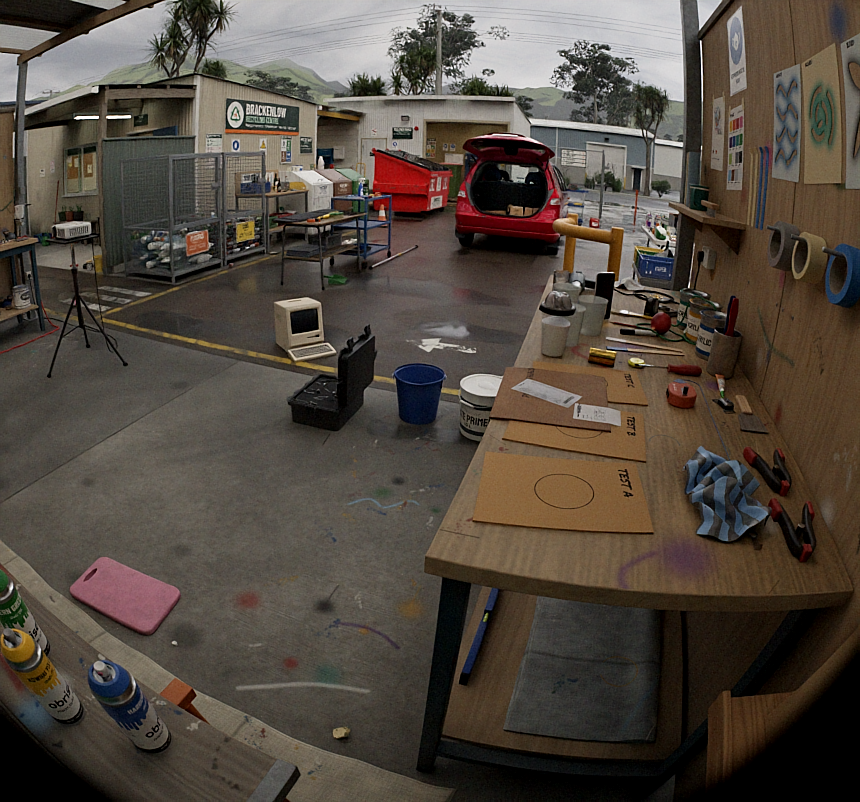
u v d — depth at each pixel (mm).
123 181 6074
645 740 782
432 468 2403
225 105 7824
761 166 1191
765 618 696
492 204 8400
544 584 592
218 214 6321
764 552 565
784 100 961
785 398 923
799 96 860
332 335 4172
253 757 473
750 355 1221
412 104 16904
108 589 1397
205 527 1869
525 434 957
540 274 6627
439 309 4959
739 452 847
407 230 10063
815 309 817
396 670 1277
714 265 1729
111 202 5940
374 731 1048
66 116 7166
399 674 1262
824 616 484
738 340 1167
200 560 1677
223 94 7708
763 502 682
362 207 10461
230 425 2698
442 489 2238
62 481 1981
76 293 3183
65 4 2750
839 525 549
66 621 1216
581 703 939
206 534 1828
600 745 802
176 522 1870
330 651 1339
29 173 9246
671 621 1168
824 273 781
